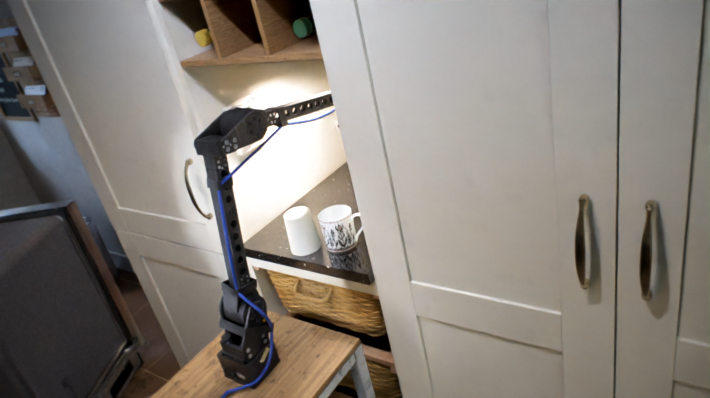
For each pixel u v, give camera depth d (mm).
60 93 1552
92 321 2231
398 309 1196
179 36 1219
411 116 936
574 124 778
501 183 902
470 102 861
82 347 2152
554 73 759
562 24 721
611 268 859
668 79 684
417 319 1180
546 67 768
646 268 784
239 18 1174
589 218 837
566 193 838
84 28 1343
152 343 2635
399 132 967
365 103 967
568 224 862
